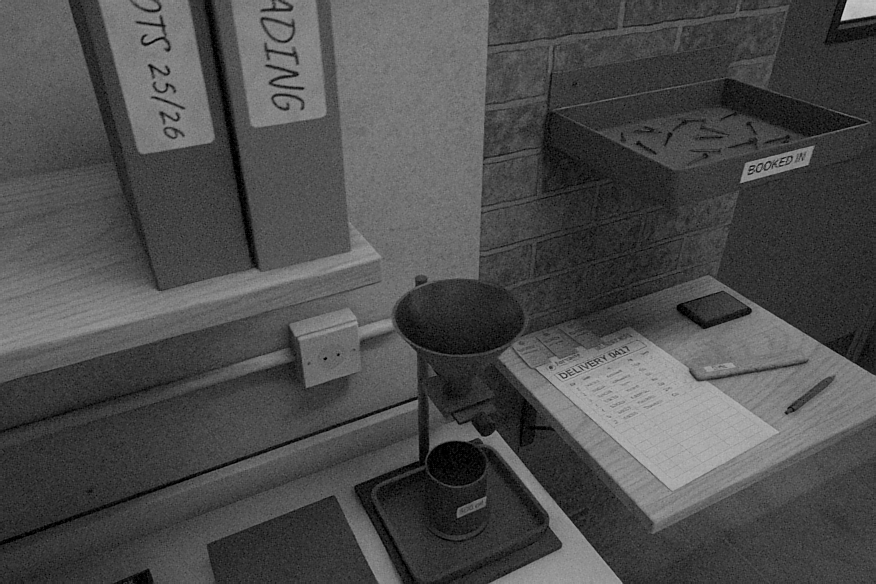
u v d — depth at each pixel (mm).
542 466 1394
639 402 1016
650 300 1247
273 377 959
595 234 1124
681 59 1014
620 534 1708
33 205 631
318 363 933
